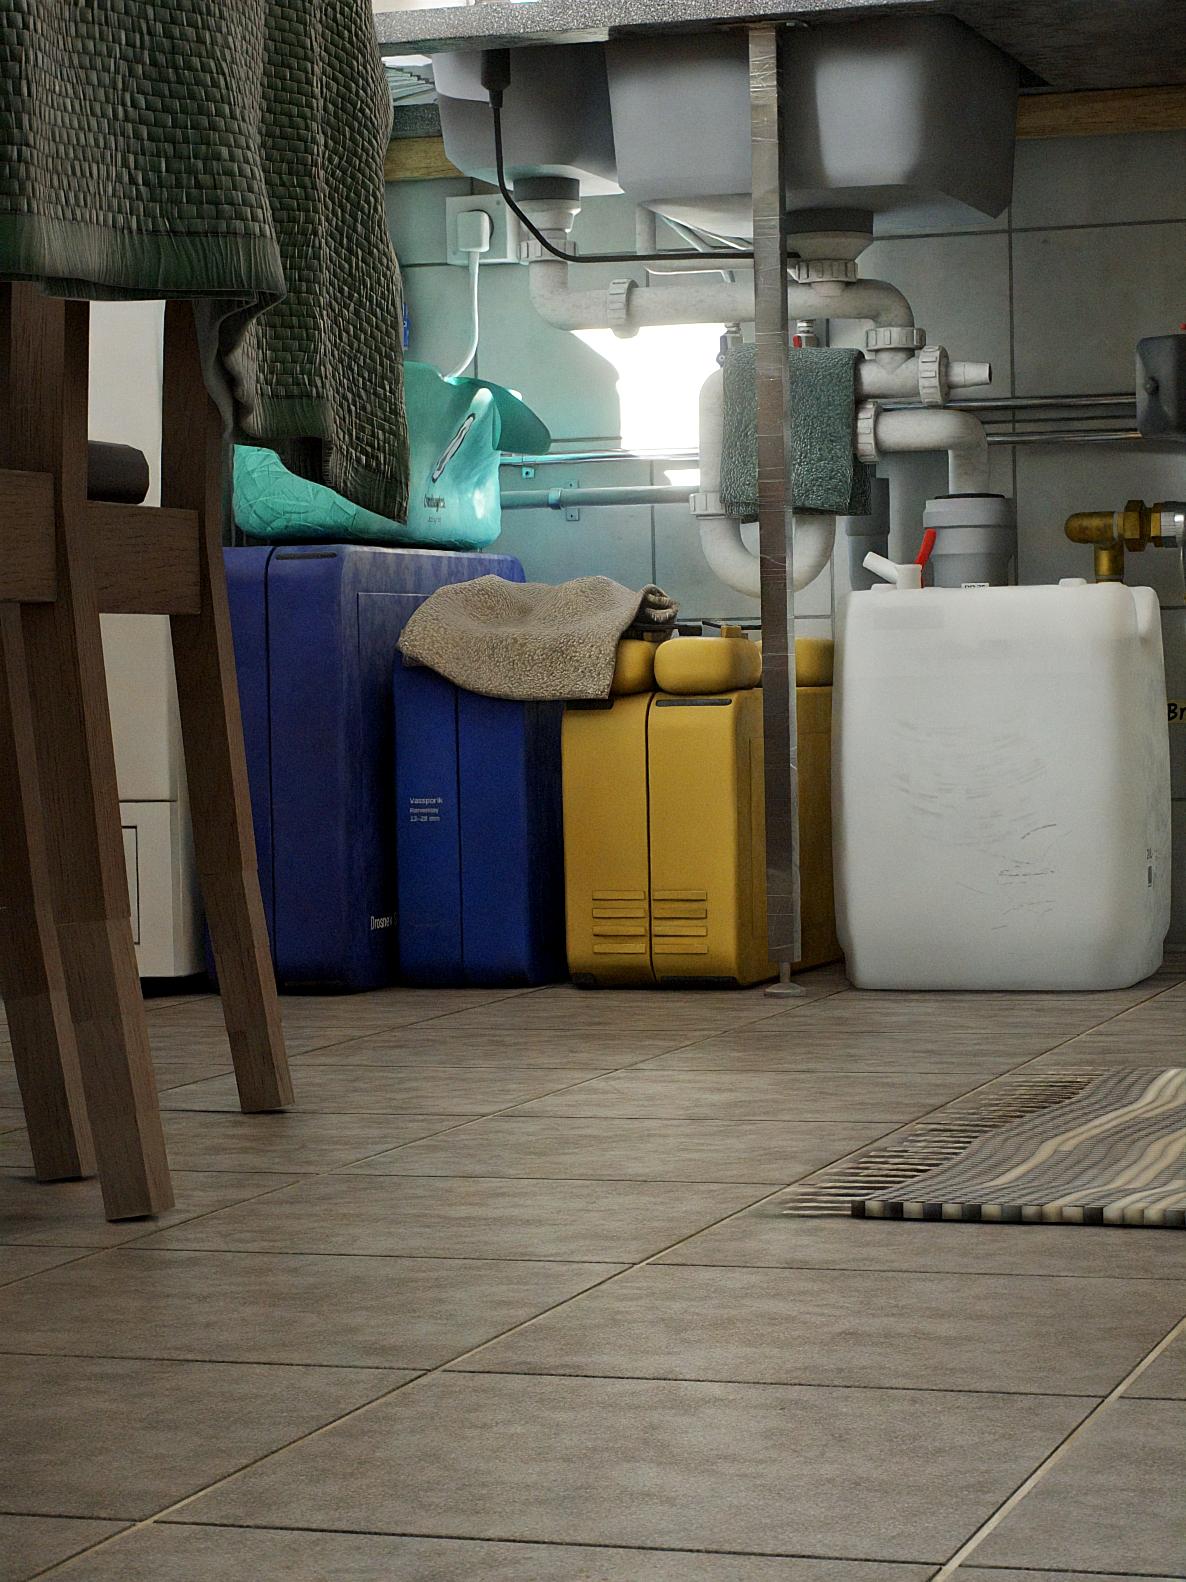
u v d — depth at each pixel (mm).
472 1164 2351
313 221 2588
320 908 3601
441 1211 2149
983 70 3633
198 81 2044
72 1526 1368
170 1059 3043
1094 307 3939
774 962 3661
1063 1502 1371
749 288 3728
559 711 3719
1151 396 3556
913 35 3466
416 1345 1721
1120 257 3929
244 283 2055
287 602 3599
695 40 3521
